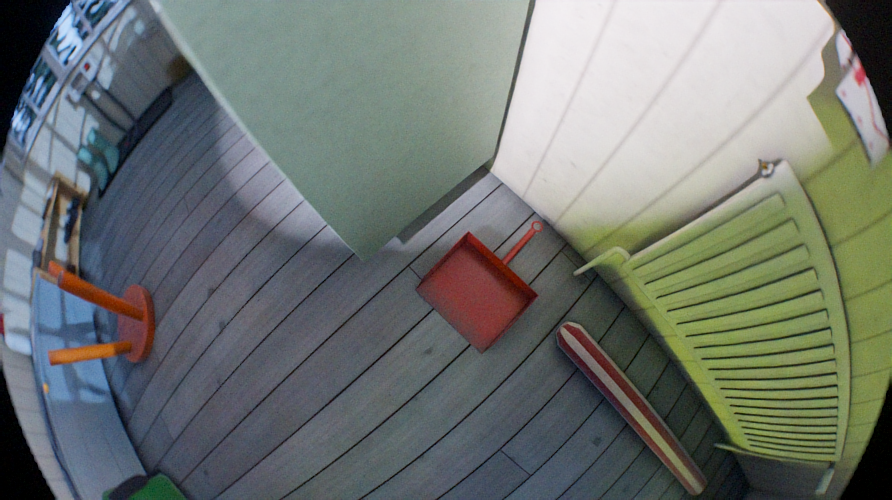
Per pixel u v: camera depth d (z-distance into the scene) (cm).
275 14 12.3
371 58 22.3
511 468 55.6
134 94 79.8
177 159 81.5
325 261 69.4
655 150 33.2
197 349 61.2
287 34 14.4
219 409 56.7
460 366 62.8
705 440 53.5
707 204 30.4
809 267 13.6
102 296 38.4
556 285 68.3
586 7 24.1
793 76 7.4
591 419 58.6
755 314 24.9
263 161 78.7
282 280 67.8
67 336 33.4
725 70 15.7
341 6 15.4
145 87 84.8
